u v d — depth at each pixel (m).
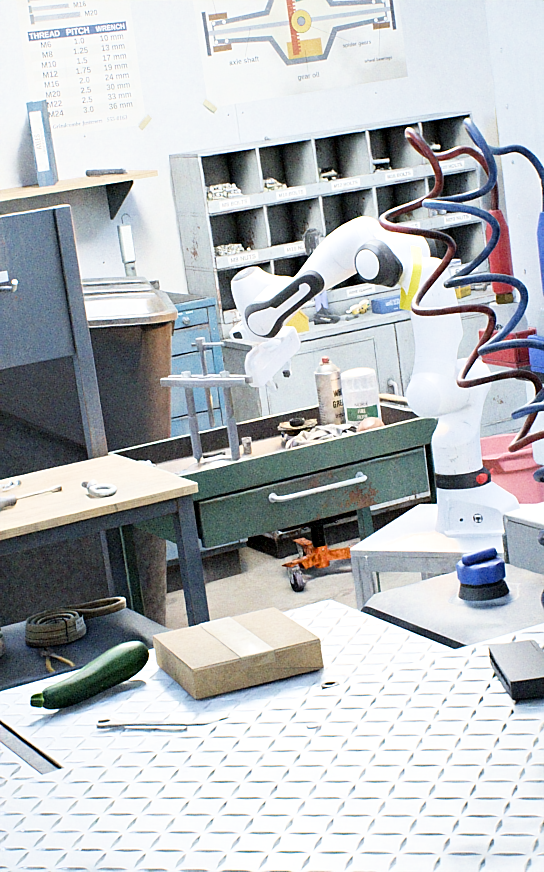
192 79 6.981
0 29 6.625
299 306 4.514
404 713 2.152
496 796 1.889
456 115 7.170
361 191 7.118
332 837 1.844
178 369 6.455
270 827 1.887
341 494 4.622
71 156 6.801
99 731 2.511
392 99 7.378
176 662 2.633
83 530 4.131
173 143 6.977
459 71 7.502
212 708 2.541
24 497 4.254
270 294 4.597
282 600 6.331
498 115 2.911
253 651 2.602
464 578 2.867
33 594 5.422
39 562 5.402
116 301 5.275
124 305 5.271
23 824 1.978
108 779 2.072
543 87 2.793
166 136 6.961
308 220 7.048
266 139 6.960
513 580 2.940
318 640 2.624
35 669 4.257
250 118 7.108
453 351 4.295
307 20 7.166
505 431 7.167
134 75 6.873
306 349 6.732
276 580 6.578
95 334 5.253
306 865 1.789
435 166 2.694
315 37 7.190
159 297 5.449
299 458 4.557
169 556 6.524
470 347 7.049
